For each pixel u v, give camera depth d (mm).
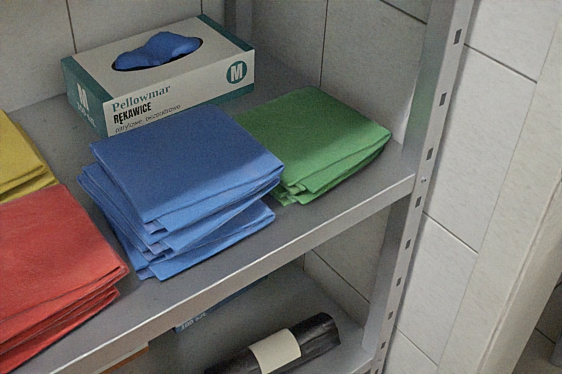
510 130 683
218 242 650
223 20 985
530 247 712
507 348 899
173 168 651
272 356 948
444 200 809
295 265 1144
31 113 819
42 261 574
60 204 629
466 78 703
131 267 631
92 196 677
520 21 621
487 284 788
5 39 782
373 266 996
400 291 918
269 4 946
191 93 805
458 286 851
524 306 827
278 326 1043
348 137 758
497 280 771
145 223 601
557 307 1747
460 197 784
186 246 601
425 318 939
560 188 657
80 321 571
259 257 648
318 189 694
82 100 785
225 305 1071
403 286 952
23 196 639
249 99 859
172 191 625
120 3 857
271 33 971
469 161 749
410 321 973
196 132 697
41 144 772
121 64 779
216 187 630
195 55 813
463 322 854
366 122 775
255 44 971
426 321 940
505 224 725
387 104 824
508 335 859
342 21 831
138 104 761
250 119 776
